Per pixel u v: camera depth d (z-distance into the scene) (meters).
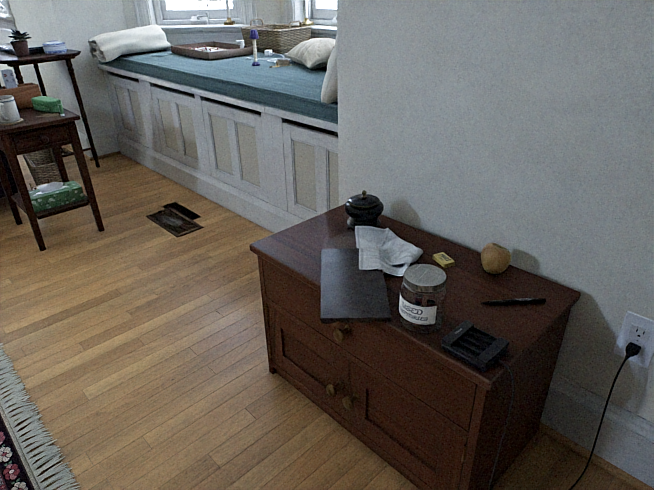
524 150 1.064
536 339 0.919
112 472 1.188
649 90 0.858
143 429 1.300
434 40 1.129
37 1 3.023
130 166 3.163
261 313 1.741
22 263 2.090
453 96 1.144
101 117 3.258
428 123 1.222
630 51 0.858
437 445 1.020
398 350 0.991
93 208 2.280
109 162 3.243
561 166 1.017
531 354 0.975
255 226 2.356
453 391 0.914
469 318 0.971
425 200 1.316
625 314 1.027
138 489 1.147
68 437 1.282
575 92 0.947
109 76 3.119
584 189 0.999
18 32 2.624
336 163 1.837
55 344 1.615
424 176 1.290
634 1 0.829
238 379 1.456
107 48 2.770
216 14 3.229
